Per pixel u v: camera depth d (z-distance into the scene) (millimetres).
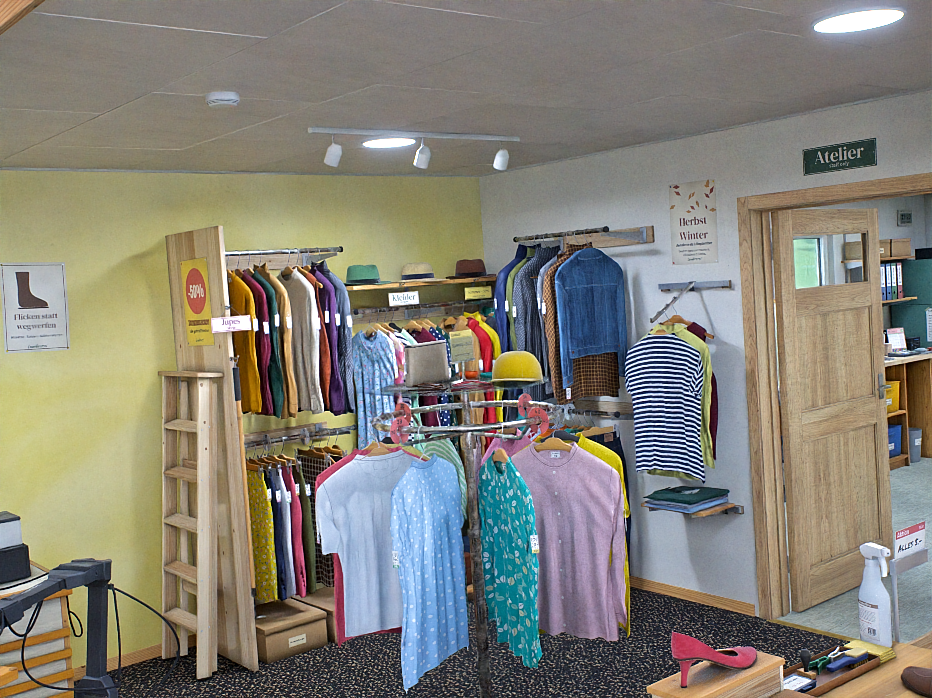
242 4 2429
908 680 2365
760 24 2999
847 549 5603
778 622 5183
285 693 4707
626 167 5692
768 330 5181
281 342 5217
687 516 5585
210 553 4945
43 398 4969
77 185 5066
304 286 5258
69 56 2814
